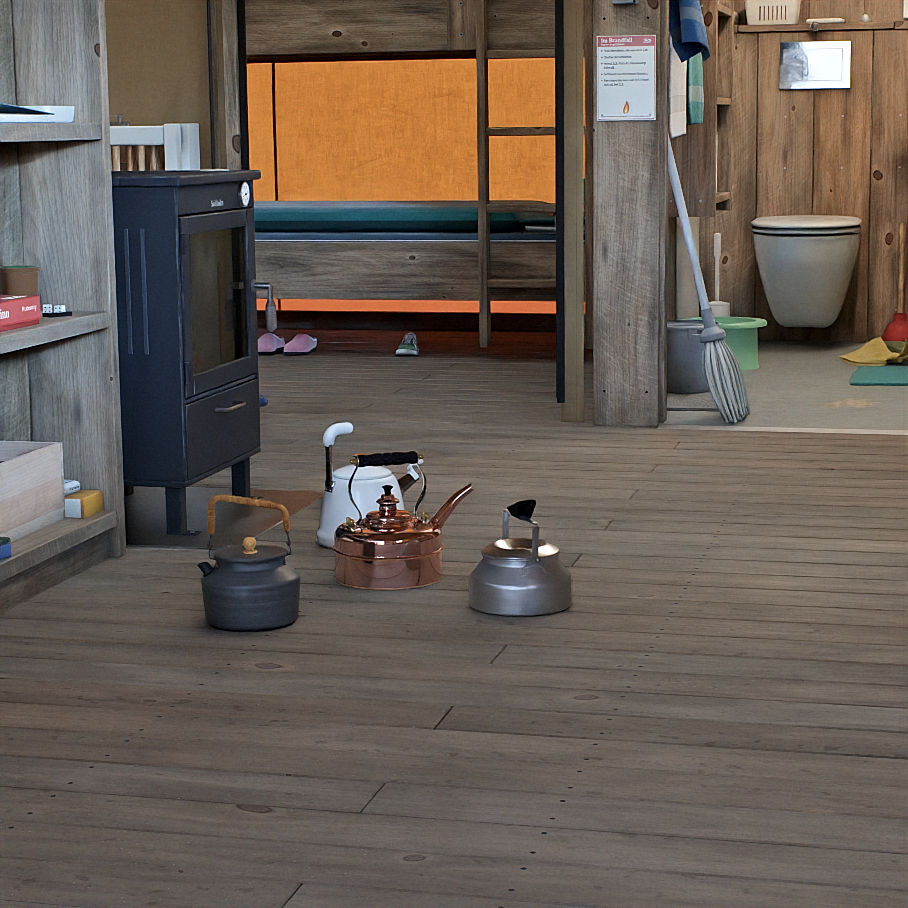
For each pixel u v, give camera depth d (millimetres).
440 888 2093
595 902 2050
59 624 3229
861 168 7030
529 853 2190
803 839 2221
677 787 2400
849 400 5648
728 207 6493
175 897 2077
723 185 6486
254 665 2969
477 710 2726
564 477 4506
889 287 7071
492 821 2294
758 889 2079
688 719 2676
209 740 2611
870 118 6995
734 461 4687
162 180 3768
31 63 3611
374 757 2528
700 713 2698
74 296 3663
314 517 4082
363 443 5023
